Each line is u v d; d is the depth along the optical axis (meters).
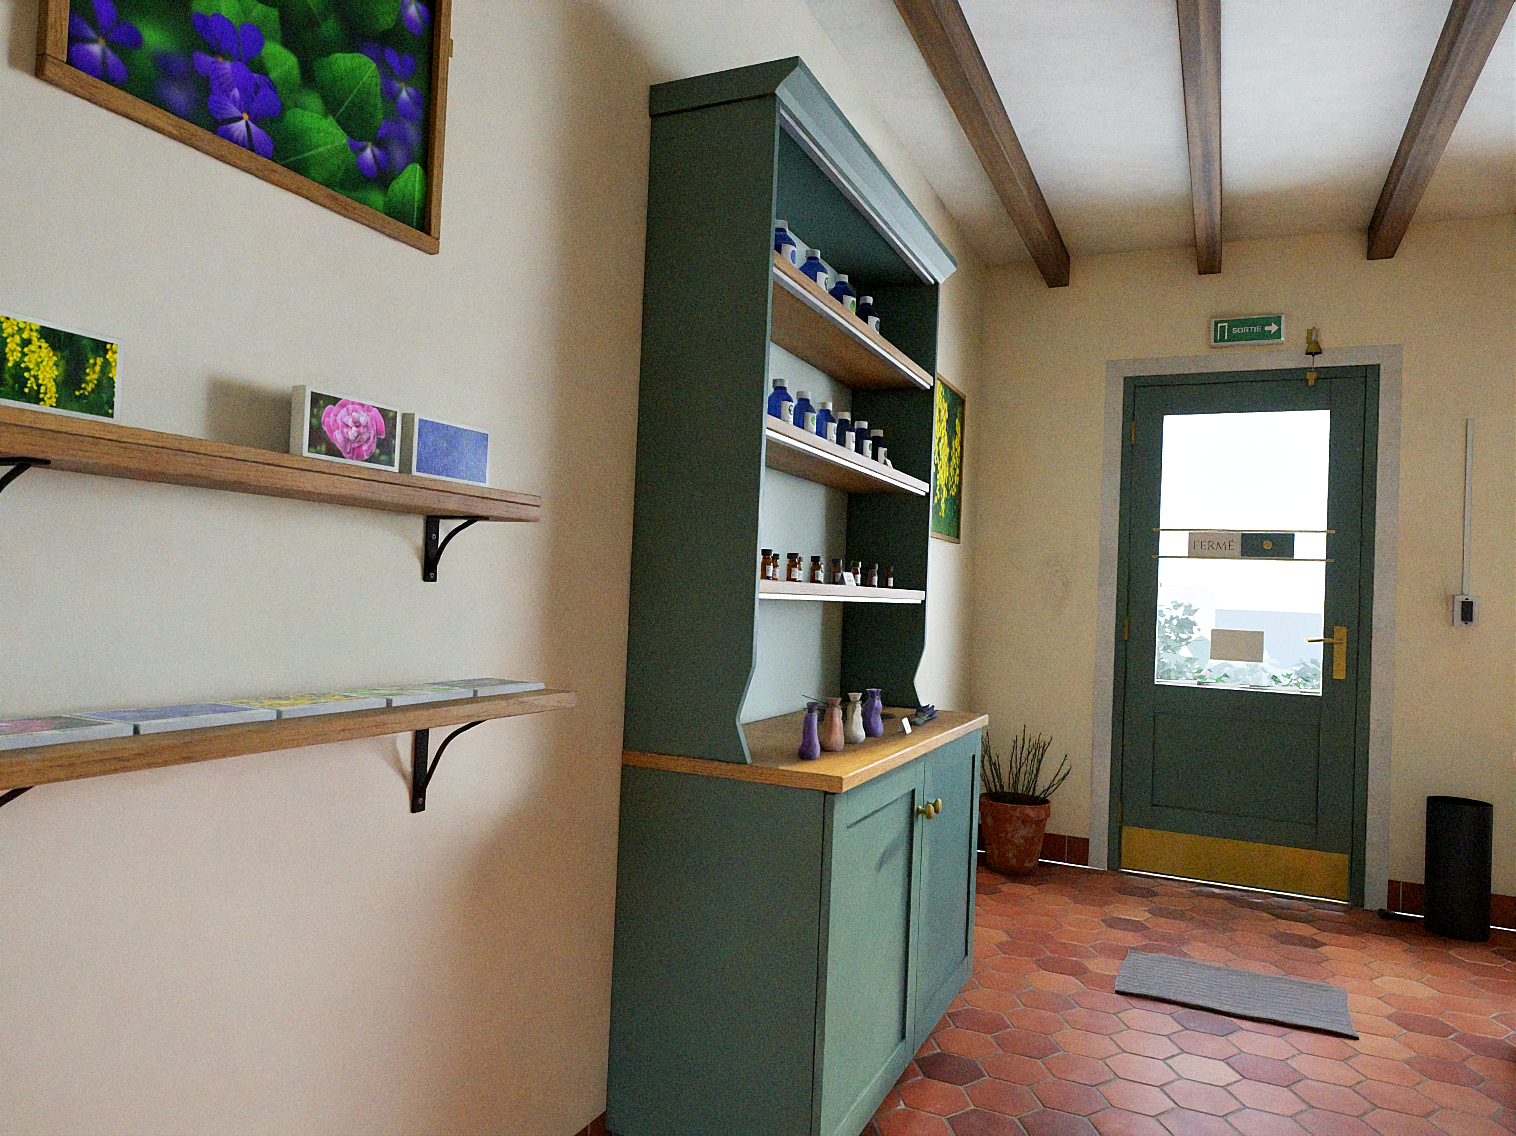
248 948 1.223
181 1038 1.146
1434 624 3.923
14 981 0.985
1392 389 4.008
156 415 1.098
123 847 1.079
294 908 1.282
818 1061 1.776
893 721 2.598
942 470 4.090
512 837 1.674
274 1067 1.262
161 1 1.083
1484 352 3.889
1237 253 4.271
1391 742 3.963
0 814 0.969
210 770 1.170
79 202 1.019
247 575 1.206
